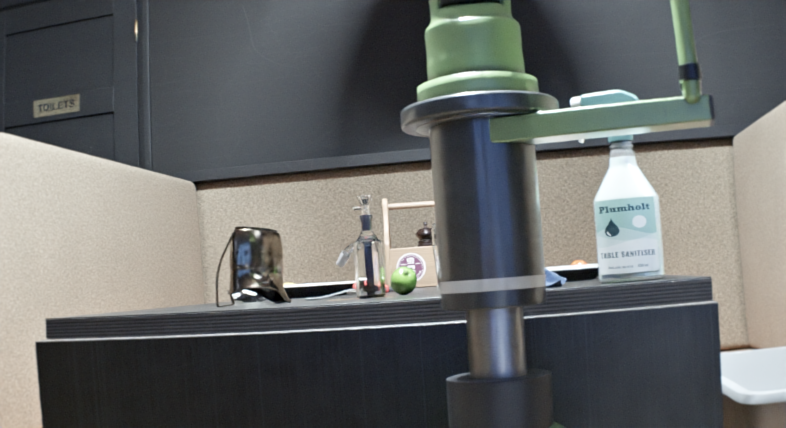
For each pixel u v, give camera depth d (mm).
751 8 2950
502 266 879
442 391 1048
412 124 913
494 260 879
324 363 1074
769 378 1553
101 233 2360
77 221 2229
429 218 2995
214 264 3114
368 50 3177
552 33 3068
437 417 1048
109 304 2378
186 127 3280
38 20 3425
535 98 876
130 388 1116
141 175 2672
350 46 3189
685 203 2852
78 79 3390
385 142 3149
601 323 1021
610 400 1014
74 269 2193
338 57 3194
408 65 3149
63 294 2127
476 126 889
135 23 3334
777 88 2922
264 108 3231
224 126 3254
